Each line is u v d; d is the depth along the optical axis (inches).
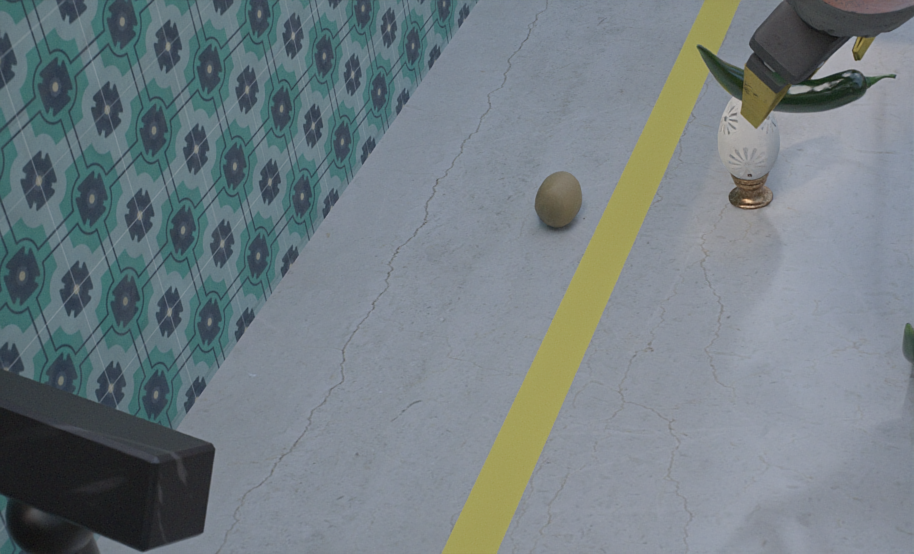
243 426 52.36
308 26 58.63
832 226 56.99
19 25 42.95
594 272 56.59
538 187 61.34
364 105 63.82
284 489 49.73
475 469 49.36
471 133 65.09
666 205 59.32
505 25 72.09
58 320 45.94
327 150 61.12
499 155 63.50
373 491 49.16
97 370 48.05
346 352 54.77
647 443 49.32
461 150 64.15
